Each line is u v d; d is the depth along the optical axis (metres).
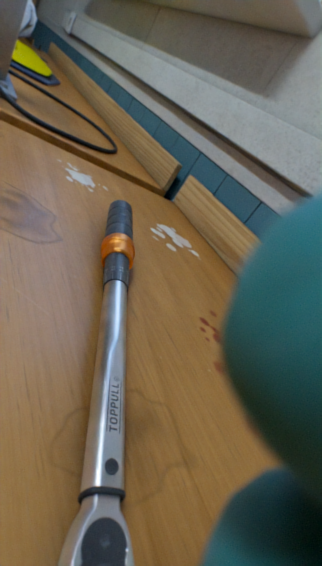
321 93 0.421
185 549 0.118
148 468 0.135
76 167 0.406
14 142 0.347
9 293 0.168
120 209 0.288
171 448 0.150
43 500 0.104
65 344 0.163
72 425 0.131
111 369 0.144
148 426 0.153
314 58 0.437
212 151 0.563
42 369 0.143
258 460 0.178
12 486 0.103
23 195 0.263
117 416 0.127
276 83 0.482
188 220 0.537
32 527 0.097
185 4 0.671
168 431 0.157
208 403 0.192
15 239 0.209
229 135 0.512
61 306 0.184
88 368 0.159
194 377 0.204
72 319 0.180
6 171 0.280
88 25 1.153
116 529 0.098
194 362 0.218
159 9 0.804
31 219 0.240
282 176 0.437
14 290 0.172
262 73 0.506
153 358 0.195
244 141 0.485
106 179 0.443
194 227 0.523
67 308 0.185
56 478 0.112
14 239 0.208
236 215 0.499
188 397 0.186
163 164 0.622
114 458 0.113
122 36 0.956
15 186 0.267
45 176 0.323
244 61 0.541
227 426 0.186
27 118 0.451
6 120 0.425
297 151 0.411
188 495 0.136
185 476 0.143
